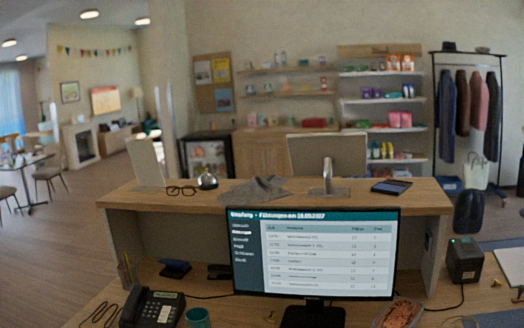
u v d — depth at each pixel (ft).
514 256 3.780
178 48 13.631
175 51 13.396
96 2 18.737
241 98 13.665
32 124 36.538
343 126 13.224
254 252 3.339
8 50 25.340
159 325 3.461
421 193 3.641
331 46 12.867
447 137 11.014
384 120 12.894
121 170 21.580
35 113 36.966
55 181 20.235
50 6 16.649
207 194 4.318
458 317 3.062
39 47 28.940
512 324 2.634
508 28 10.522
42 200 16.463
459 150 12.446
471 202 8.953
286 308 3.741
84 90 24.922
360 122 12.422
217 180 4.582
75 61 23.683
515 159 11.743
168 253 5.166
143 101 33.031
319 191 4.011
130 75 30.918
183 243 5.036
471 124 11.306
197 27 14.050
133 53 31.215
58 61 21.890
